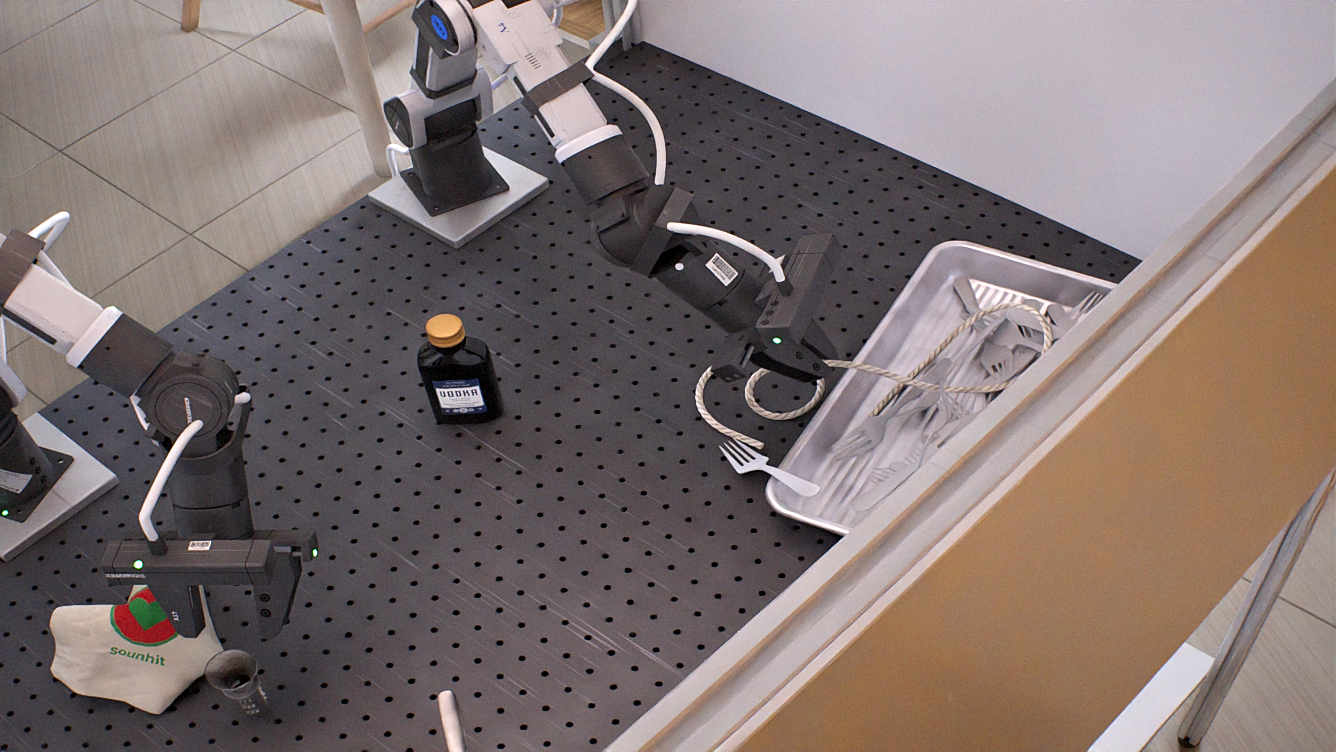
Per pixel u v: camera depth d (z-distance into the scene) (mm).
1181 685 1999
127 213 3094
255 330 1633
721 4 1781
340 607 1393
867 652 629
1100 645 1013
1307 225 795
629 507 1450
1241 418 941
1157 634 1171
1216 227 757
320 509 1469
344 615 1387
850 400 1496
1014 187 1676
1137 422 747
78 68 3448
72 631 1297
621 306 1624
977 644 758
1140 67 1442
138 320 2885
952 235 1665
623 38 1899
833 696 629
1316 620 2298
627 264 1382
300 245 1717
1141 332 705
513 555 1421
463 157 1672
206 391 1183
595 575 1402
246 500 1240
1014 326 1533
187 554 1177
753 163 1761
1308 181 766
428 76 1532
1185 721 2123
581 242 1691
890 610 619
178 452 1172
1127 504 832
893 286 1619
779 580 1386
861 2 1630
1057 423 673
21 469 1442
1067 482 711
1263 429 1021
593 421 1522
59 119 3324
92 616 1301
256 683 1286
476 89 1609
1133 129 1503
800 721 616
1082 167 1587
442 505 1464
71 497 1477
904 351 1557
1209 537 1098
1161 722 1965
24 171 3212
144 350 1179
